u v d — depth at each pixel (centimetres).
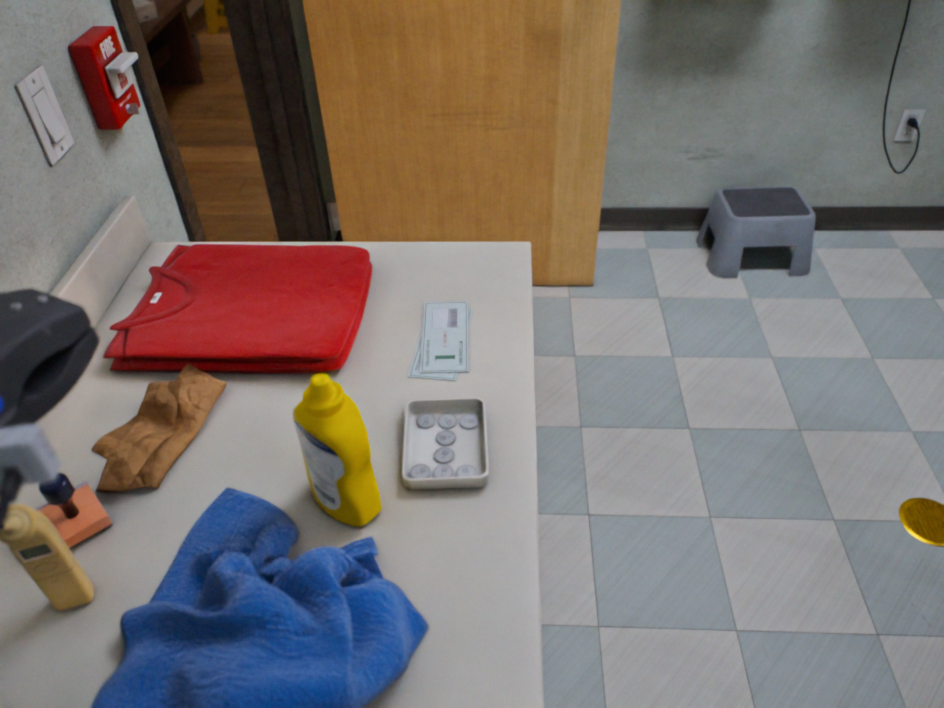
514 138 228.5
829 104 254.3
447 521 83.3
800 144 264.3
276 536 78.0
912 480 196.4
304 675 63.3
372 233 254.3
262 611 67.4
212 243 127.7
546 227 248.7
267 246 120.1
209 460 91.2
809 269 264.9
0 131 94.8
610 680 159.8
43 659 72.8
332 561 72.3
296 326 104.4
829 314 248.5
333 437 74.1
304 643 66.4
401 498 85.9
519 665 70.8
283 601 68.4
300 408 76.1
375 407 97.0
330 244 126.2
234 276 114.9
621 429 213.5
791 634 166.1
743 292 259.0
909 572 176.5
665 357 235.5
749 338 240.9
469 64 214.3
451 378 100.4
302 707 61.8
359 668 65.7
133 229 122.4
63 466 91.3
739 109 257.1
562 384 228.0
